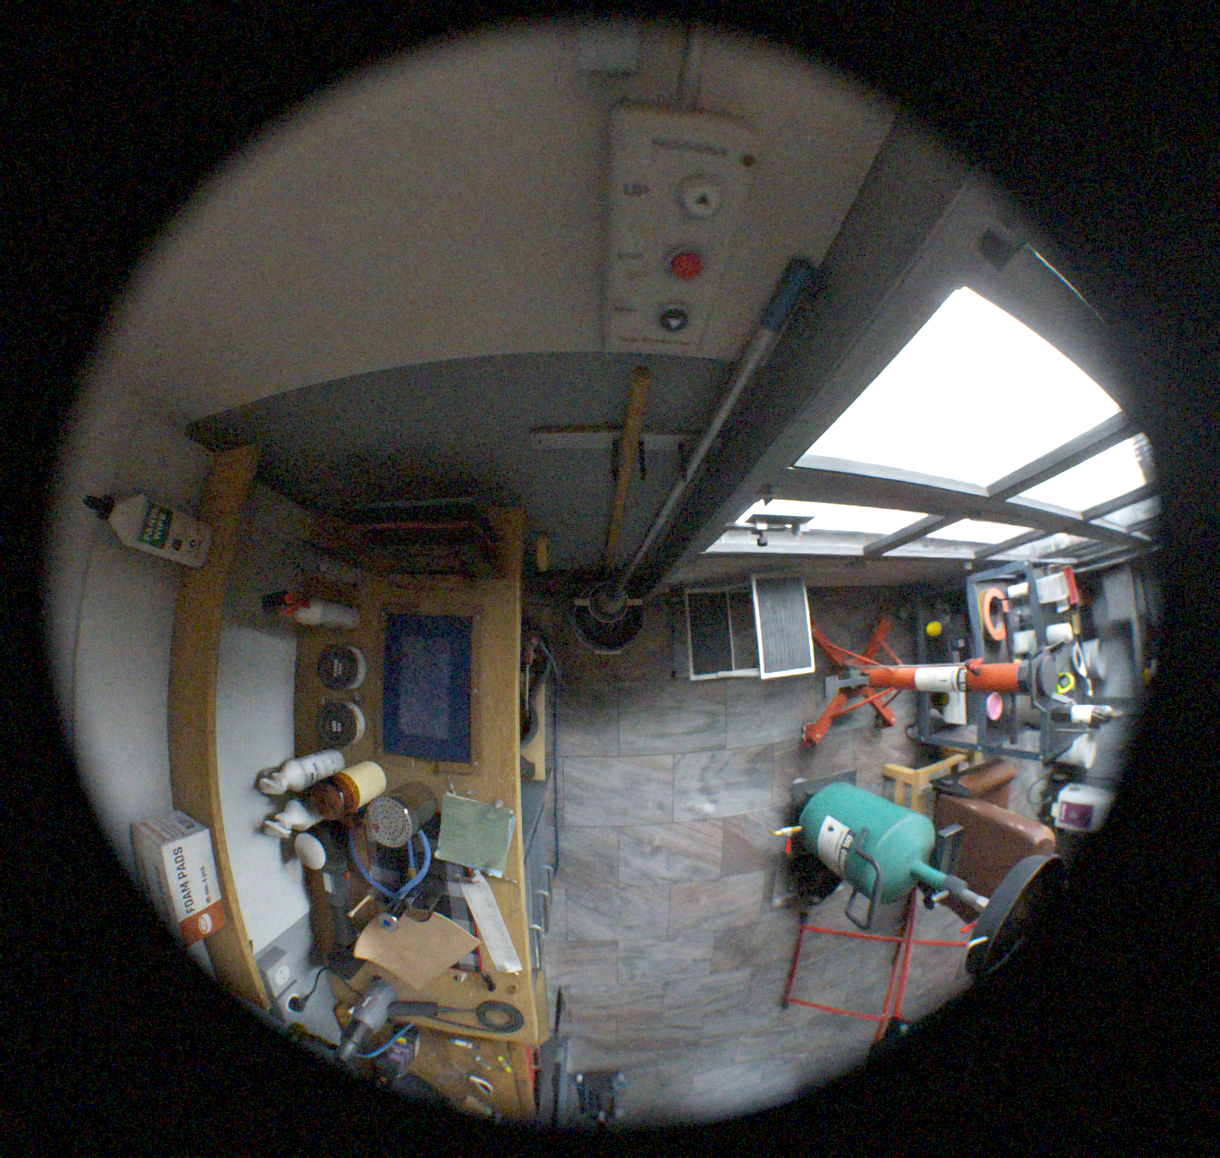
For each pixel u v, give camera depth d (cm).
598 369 42.2
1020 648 102.7
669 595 164.4
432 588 69.7
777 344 35.5
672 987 113.5
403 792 53.9
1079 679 72.5
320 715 59.1
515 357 39.5
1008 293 15.6
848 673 135.0
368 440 53.5
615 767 145.3
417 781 62.0
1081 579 139.5
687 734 149.4
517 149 16.0
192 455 37.8
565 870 132.2
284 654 63.1
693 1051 97.7
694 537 76.5
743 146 12.0
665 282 23.4
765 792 142.5
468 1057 43.6
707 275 22.3
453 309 31.3
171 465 33.8
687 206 16.2
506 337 36.2
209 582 37.2
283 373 34.5
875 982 104.8
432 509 55.5
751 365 35.9
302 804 47.4
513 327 34.8
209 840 27.1
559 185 19.4
